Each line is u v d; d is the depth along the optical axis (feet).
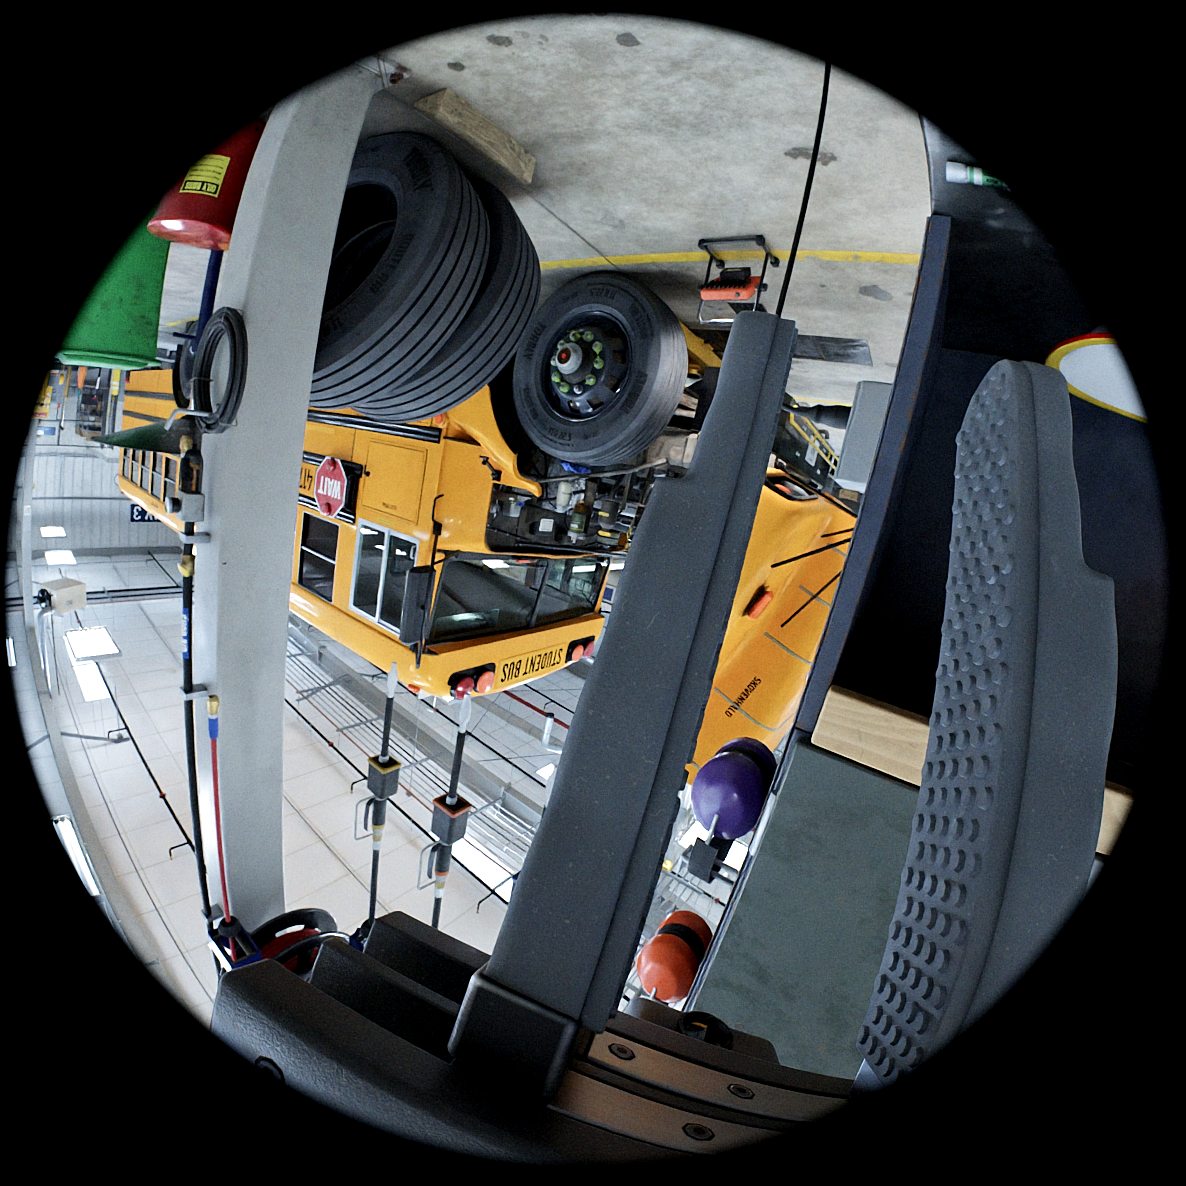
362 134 5.181
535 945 0.191
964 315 1.450
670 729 0.215
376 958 0.275
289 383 4.378
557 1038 0.173
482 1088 0.165
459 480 10.680
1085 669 0.189
